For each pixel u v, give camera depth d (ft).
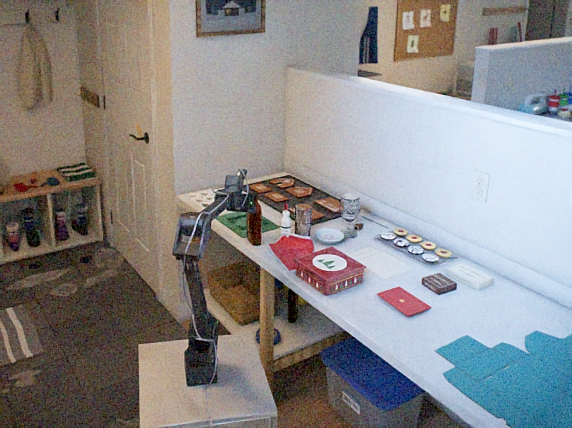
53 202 13.867
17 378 8.920
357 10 10.964
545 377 5.240
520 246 6.835
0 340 9.812
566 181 6.255
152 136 10.133
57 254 12.819
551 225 6.469
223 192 6.651
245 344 6.532
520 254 6.849
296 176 10.398
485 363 5.430
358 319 6.139
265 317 7.941
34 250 12.740
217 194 6.540
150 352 6.402
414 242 7.744
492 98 12.935
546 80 13.899
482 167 7.138
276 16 10.030
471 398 4.988
